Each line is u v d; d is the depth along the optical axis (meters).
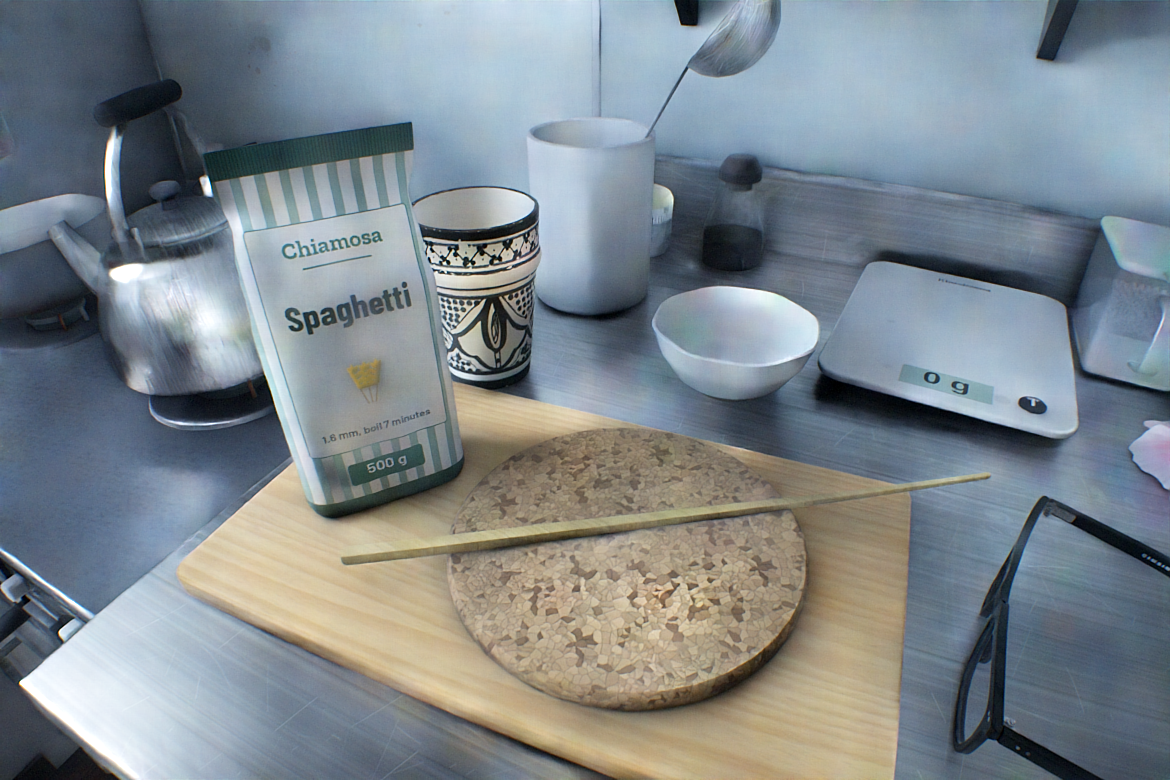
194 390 0.503
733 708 0.257
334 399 0.307
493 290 0.417
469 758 0.257
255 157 0.249
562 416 0.417
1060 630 0.298
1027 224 0.553
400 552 0.303
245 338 0.505
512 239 0.403
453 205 0.457
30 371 0.619
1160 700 0.263
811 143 0.615
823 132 0.605
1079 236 0.538
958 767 0.248
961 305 0.535
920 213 0.588
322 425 0.312
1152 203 0.513
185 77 0.909
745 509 0.326
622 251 0.530
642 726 0.252
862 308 0.530
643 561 0.305
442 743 0.262
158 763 0.249
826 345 0.483
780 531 0.319
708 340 0.495
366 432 0.323
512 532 0.311
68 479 0.487
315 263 0.279
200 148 0.530
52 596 0.402
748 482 0.348
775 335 0.479
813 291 0.596
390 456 0.338
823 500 0.332
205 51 0.868
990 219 0.564
